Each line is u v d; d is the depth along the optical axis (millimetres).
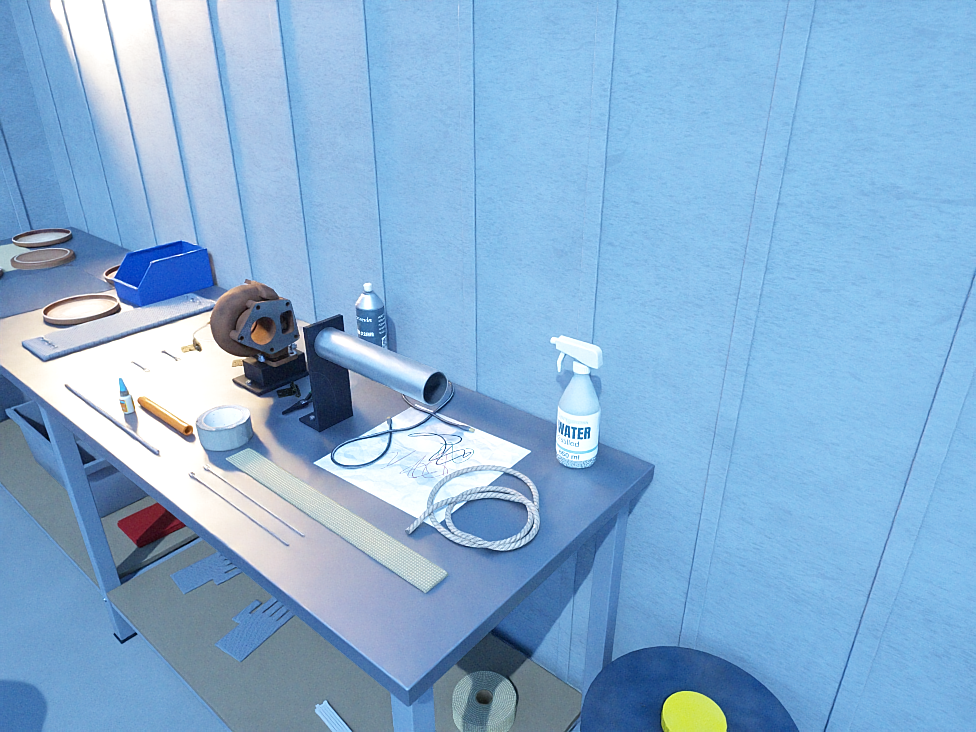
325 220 1769
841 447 1099
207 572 2053
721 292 1140
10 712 1868
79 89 2413
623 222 1213
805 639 1267
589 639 1528
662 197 1150
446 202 1472
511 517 1195
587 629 1656
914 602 1109
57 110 2613
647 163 1146
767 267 1077
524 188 1327
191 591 1992
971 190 875
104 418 1493
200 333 1899
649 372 1287
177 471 1317
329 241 1789
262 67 1720
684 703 1206
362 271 1742
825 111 951
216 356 1769
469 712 1587
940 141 879
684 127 1085
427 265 1579
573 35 1153
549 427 1459
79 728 1826
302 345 1829
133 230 2542
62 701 1898
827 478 1132
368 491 1260
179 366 1718
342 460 1349
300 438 1421
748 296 1105
